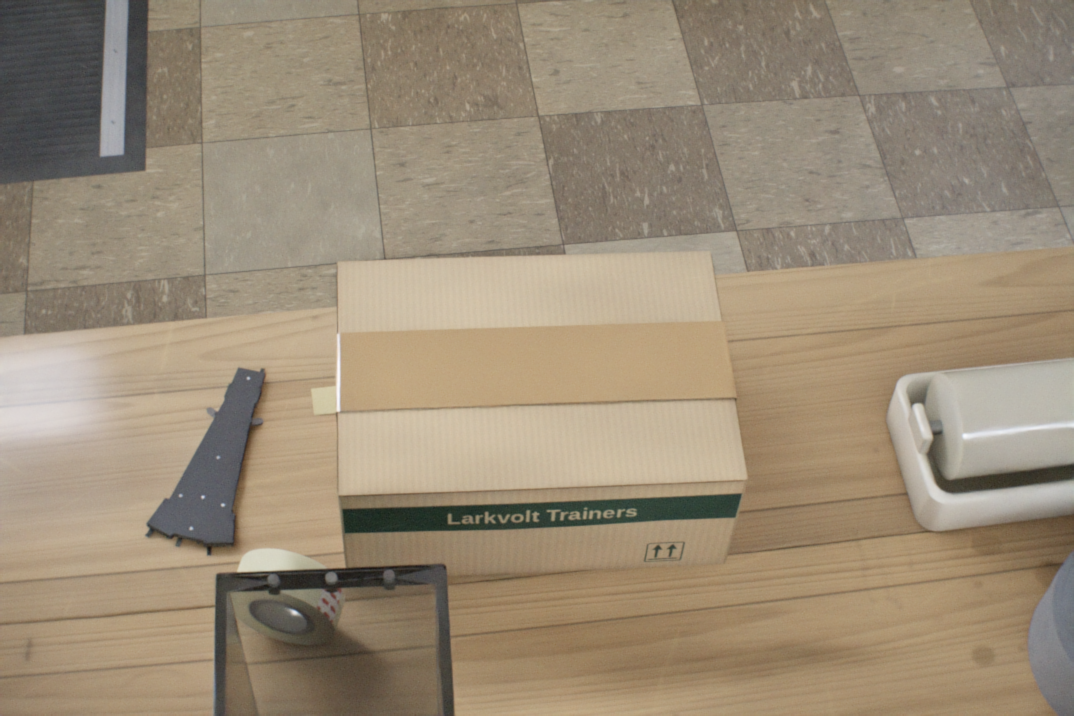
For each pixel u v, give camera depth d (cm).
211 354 96.6
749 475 93.5
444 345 87.1
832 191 227.2
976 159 232.2
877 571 90.3
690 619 88.1
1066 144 235.0
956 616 88.8
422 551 86.5
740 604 88.8
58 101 230.2
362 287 89.2
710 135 232.2
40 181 221.9
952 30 247.7
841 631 88.1
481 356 86.8
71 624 86.1
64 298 210.6
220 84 233.8
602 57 240.2
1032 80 242.4
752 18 246.6
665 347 87.7
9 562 88.0
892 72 241.5
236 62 236.4
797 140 232.5
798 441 95.0
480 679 85.6
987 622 88.7
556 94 235.4
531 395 85.5
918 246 222.3
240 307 211.1
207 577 88.2
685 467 83.6
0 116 228.1
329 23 241.9
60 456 92.1
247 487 91.5
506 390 85.6
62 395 94.4
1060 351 99.6
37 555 88.3
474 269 90.3
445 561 87.5
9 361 95.6
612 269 90.7
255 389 94.6
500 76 237.0
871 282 102.0
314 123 230.1
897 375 98.0
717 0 248.6
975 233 224.2
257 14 242.4
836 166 230.0
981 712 85.6
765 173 228.5
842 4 249.6
